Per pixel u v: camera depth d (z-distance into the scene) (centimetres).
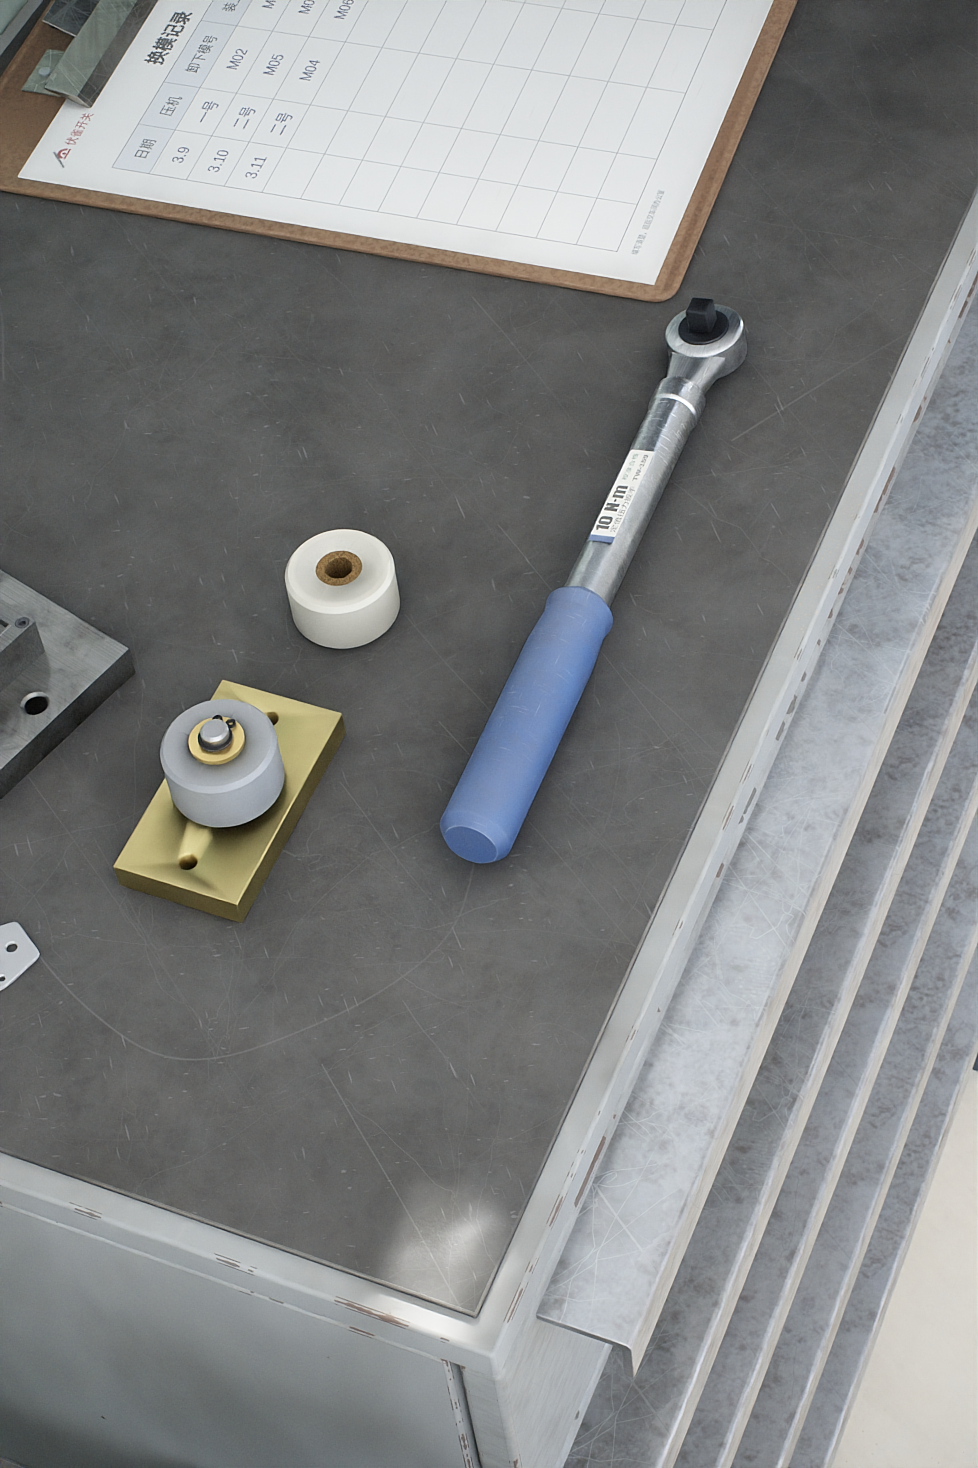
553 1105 91.1
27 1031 94.6
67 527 109.0
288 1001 94.5
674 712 100.8
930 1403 189.6
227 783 95.5
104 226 119.7
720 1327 104.1
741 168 118.6
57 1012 95.0
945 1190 199.4
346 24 126.3
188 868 97.9
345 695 102.6
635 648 102.8
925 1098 161.4
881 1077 143.2
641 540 106.1
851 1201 139.0
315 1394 95.1
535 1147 90.2
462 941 95.4
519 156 119.7
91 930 97.0
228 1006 94.6
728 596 104.0
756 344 112.0
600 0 125.8
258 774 95.9
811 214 116.5
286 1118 91.7
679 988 97.1
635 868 96.7
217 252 118.1
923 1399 189.8
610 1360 102.7
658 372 111.5
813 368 110.9
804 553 105.0
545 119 121.0
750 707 101.0
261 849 97.1
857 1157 140.5
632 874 96.6
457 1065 92.4
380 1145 90.8
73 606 106.4
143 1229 90.0
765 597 103.8
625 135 119.9
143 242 118.9
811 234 115.7
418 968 94.9
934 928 148.6
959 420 112.6
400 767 100.3
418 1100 91.7
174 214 119.4
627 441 109.3
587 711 101.2
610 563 102.8
